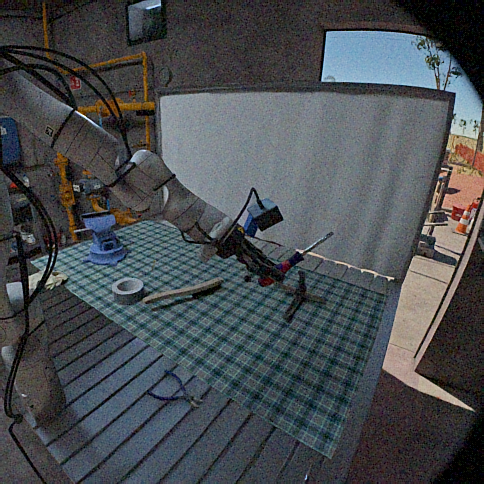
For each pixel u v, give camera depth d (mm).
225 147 1504
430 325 1797
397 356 1964
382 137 1044
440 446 1317
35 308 541
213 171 1617
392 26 1286
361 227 1217
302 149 1258
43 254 1387
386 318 952
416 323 2285
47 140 411
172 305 1022
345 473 515
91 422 624
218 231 479
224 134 1483
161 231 1657
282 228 1467
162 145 1787
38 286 506
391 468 1266
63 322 938
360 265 1266
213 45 1883
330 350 825
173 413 651
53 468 1300
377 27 1366
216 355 813
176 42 2040
